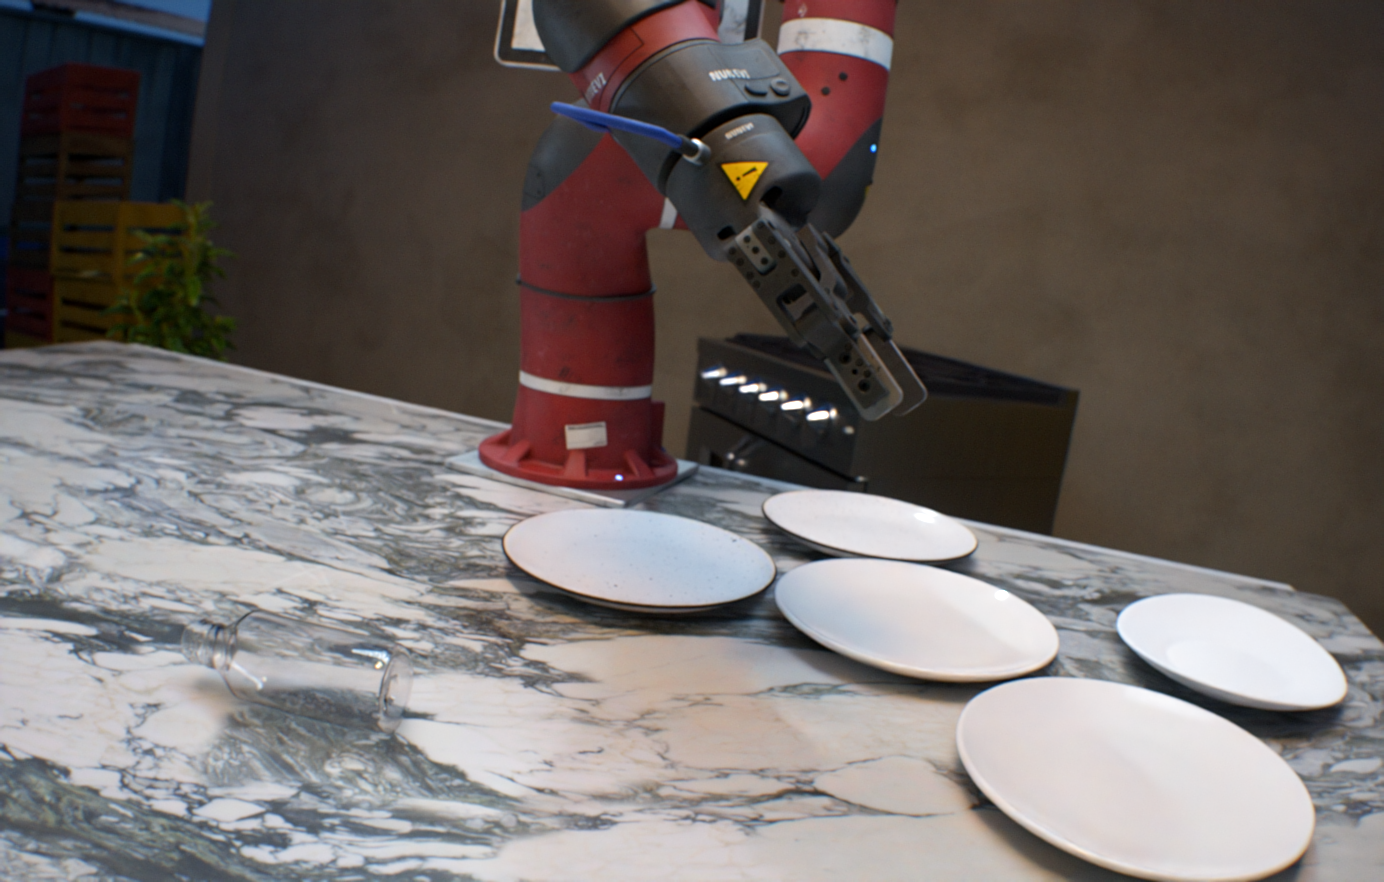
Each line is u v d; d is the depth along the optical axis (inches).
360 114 128.93
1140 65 88.80
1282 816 13.51
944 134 98.91
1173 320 92.61
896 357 18.01
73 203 104.17
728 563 25.70
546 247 30.43
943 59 97.27
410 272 129.50
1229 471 92.57
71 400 35.15
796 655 20.73
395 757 14.16
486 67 119.46
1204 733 16.96
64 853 9.57
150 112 309.31
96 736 12.49
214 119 141.58
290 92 133.89
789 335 15.48
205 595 18.85
